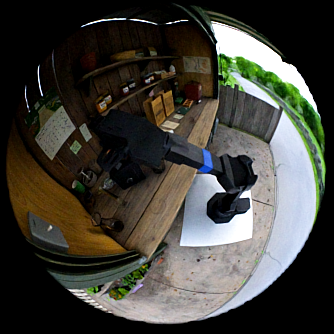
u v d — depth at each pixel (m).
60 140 0.408
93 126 0.217
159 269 0.796
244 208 0.472
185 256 0.885
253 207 1.041
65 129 0.421
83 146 0.603
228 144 1.776
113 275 0.129
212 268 0.689
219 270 0.635
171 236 1.077
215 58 0.674
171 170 0.614
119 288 0.347
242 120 1.747
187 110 0.995
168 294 0.476
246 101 1.369
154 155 0.162
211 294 0.336
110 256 0.198
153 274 0.745
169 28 0.420
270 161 1.366
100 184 0.624
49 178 0.316
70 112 0.409
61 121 0.369
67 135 0.451
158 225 0.444
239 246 0.779
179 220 1.189
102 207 0.524
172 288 0.560
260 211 0.962
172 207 0.489
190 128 0.815
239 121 1.812
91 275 0.062
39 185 0.168
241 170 0.230
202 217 0.553
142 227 0.444
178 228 1.129
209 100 1.139
